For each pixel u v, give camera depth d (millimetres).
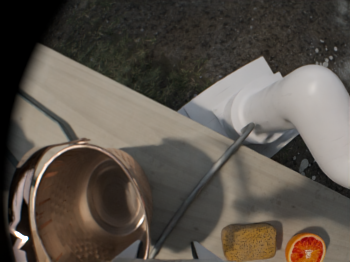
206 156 274
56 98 94
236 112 364
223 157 281
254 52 960
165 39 640
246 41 914
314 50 1181
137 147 204
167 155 236
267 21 949
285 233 378
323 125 250
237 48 897
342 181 289
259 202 338
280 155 1182
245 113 357
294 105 243
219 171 290
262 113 307
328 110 241
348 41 1329
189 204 261
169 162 240
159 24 587
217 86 391
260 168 331
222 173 293
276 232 333
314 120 247
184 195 260
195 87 819
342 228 464
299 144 1245
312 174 1335
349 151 271
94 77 132
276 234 333
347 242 481
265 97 289
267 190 344
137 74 602
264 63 445
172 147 239
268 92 283
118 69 527
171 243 253
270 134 416
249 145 462
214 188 289
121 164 117
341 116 250
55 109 97
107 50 450
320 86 228
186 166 257
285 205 369
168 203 246
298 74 231
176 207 254
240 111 366
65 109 110
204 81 840
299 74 230
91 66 416
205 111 388
